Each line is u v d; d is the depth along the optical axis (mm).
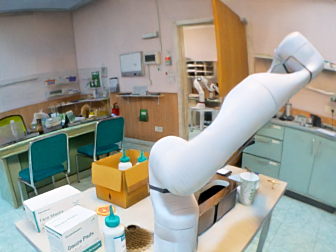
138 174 897
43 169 2205
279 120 2135
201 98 4809
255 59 2330
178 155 385
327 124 1971
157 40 3232
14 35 3645
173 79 3396
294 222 1987
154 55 3367
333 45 1423
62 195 879
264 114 367
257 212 823
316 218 1989
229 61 1954
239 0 1982
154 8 2923
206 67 5003
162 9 2845
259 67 2348
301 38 315
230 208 850
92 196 1044
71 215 688
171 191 413
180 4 2599
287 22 1717
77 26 4283
